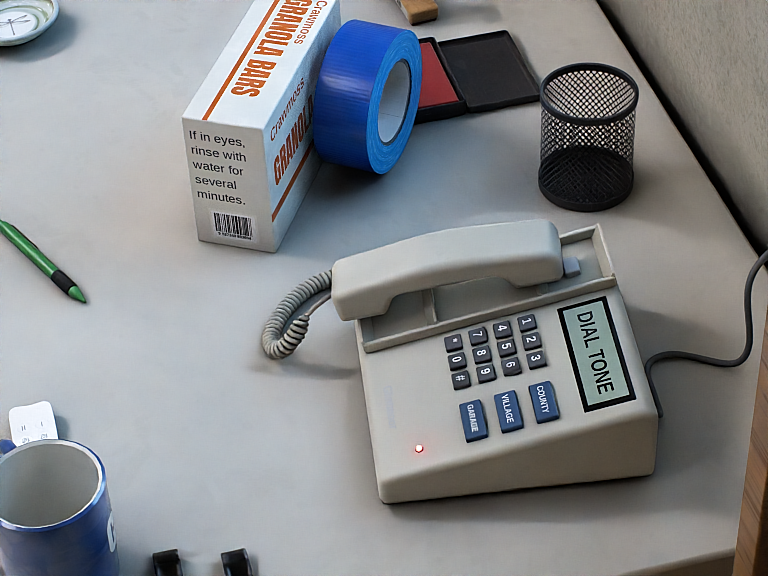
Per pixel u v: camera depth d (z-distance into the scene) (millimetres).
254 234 1545
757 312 1475
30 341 1484
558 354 1359
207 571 1299
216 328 1487
